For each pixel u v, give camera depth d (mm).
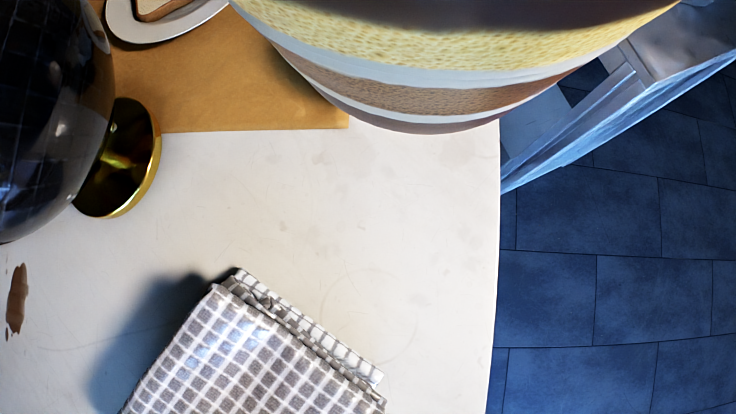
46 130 131
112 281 269
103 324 262
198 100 298
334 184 282
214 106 296
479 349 257
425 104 56
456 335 260
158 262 272
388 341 260
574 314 973
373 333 261
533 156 583
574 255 1006
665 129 1081
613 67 321
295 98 296
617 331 958
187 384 190
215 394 193
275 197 281
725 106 1104
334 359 224
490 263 269
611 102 346
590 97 377
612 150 1066
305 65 53
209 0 303
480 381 253
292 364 201
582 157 1062
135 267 271
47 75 123
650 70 276
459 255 271
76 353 257
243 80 300
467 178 281
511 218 1030
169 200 282
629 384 924
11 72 104
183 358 189
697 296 967
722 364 914
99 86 165
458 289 266
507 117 822
